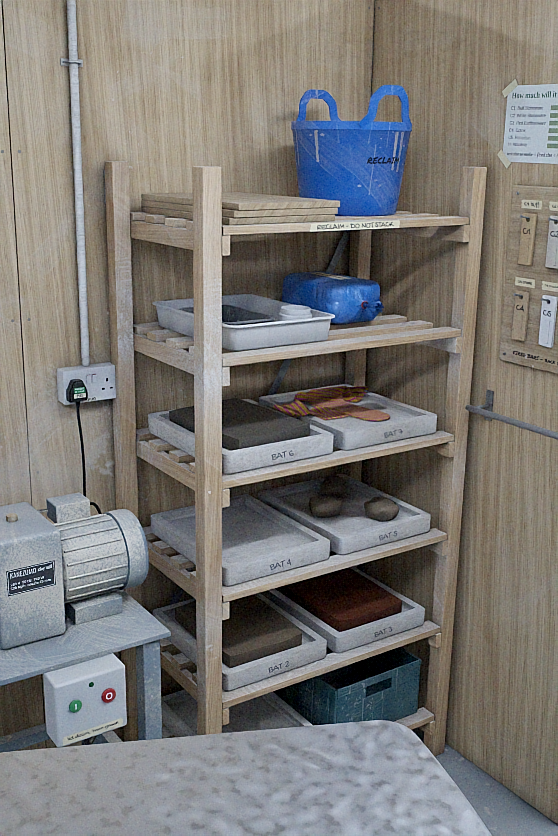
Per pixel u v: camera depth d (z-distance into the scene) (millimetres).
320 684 2611
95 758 1188
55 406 2410
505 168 2348
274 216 2083
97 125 2297
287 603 2692
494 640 2616
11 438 2365
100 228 2364
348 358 2857
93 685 1889
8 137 2188
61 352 2384
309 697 2674
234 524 2555
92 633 2018
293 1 2511
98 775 1156
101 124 2302
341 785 1146
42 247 2294
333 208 2169
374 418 2523
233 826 1074
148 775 1158
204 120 2450
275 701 2721
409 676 2708
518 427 2433
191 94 2413
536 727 2530
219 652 2250
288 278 2579
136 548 2075
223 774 1162
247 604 2646
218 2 2394
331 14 2584
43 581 1947
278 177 2613
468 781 2688
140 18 2293
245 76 2485
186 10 2353
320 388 2717
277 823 1080
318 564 2396
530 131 2266
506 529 2519
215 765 1178
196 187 1957
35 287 2308
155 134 2385
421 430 2495
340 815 1094
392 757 1200
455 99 2453
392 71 2633
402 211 2541
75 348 2402
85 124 2280
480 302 2481
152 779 1151
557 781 2494
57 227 2302
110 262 2359
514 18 2260
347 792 1133
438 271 2594
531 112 2256
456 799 1124
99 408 2479
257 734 1242
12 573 1905
